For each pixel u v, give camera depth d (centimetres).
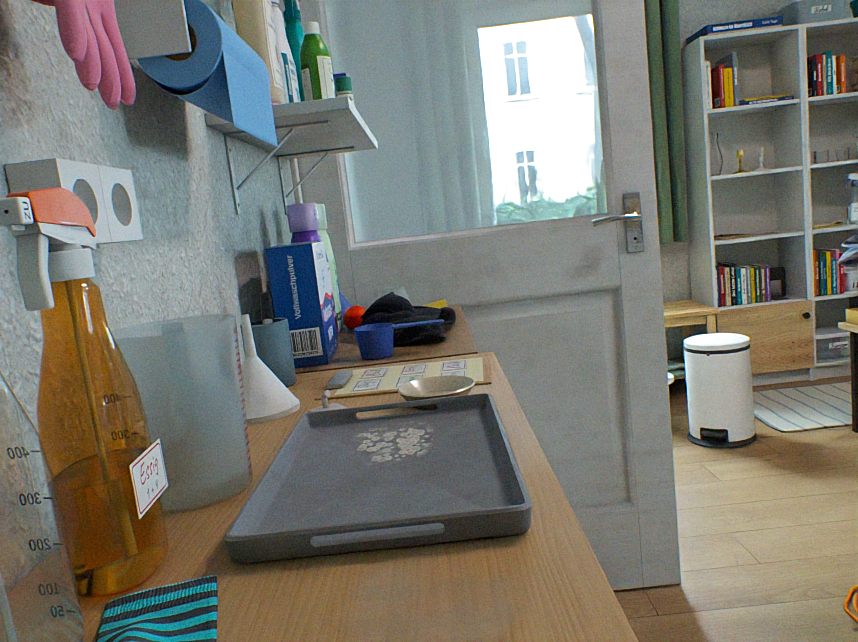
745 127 367.5
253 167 128.9
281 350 96.7
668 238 363.0
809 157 342.2
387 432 69.2
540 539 44.5
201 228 95.3
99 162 67.2
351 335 138.3
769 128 367.5
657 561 186.1
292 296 109.2
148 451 46.3
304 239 127.9
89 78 49.2
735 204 373.6
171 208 84.9
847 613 167.1
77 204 45.0
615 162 170.4
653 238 173.1
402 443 65.2
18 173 51.7
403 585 40.8
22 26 56.4
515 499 48.6
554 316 176.7
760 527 213.8
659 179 359.2
